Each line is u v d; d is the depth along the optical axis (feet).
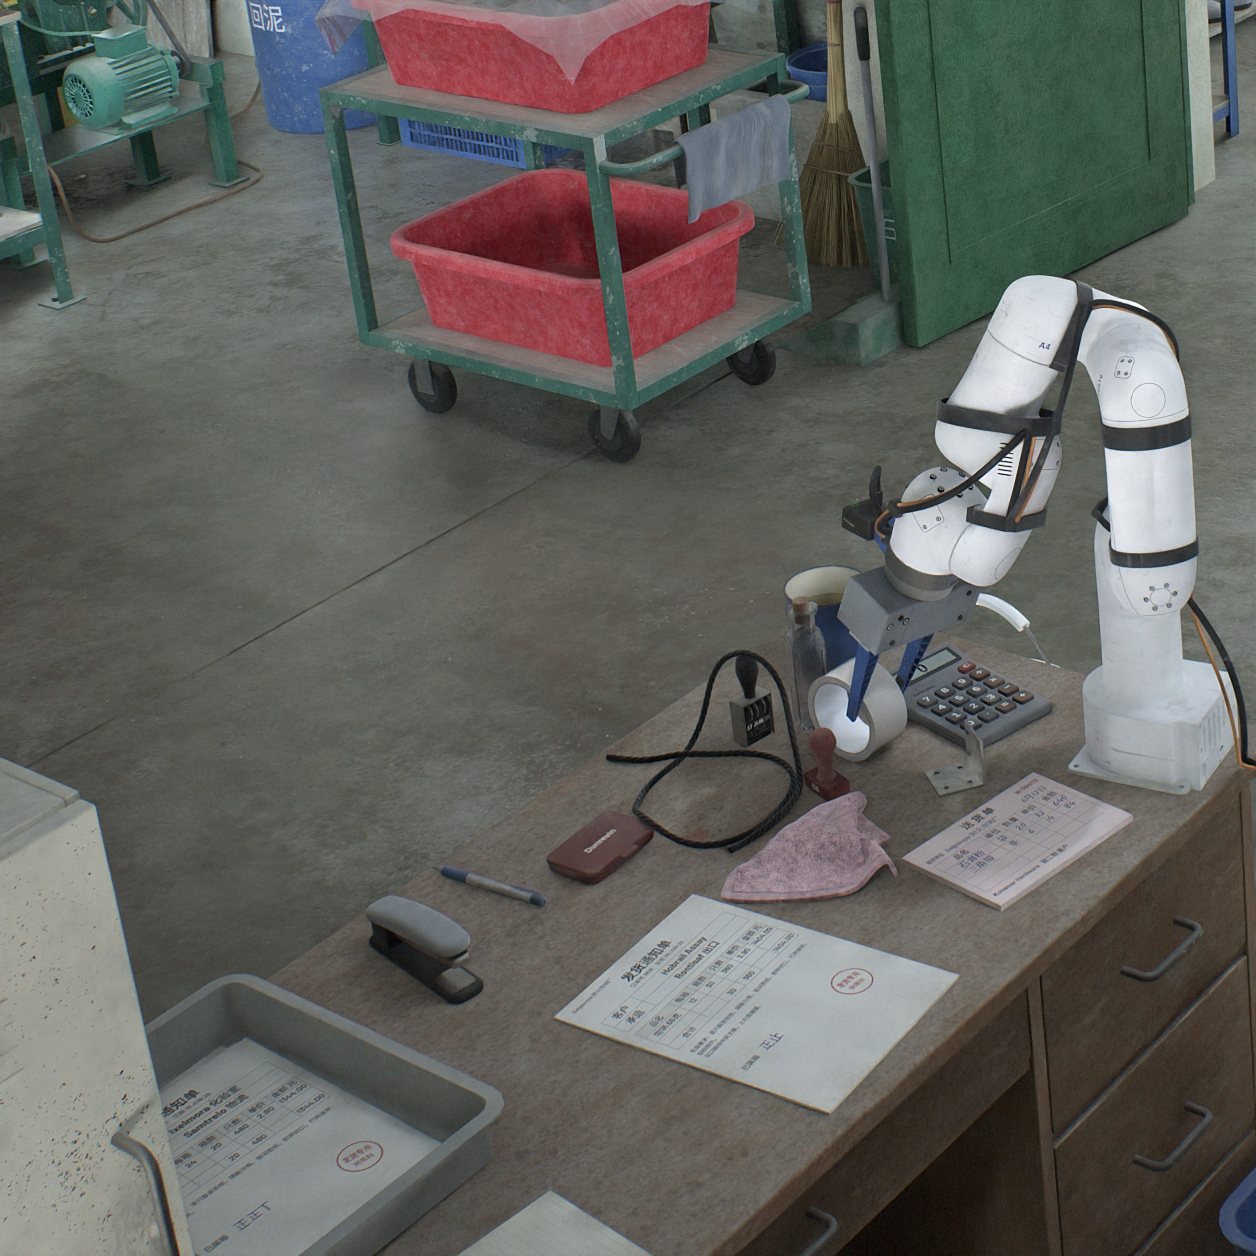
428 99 17.449
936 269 18.826
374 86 17.819
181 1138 7.612
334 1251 7.020
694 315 17.939
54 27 22.815
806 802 9.024
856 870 8.603
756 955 8.240
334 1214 7.264
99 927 6.025
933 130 18.530
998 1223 8.781
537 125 16.741
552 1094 7.723
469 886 8.731
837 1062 7.734
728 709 9.627
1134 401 8.207
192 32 27.211
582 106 16.855
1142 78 20.092
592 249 19.109
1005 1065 8.283
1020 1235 8.735
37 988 5.916
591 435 17.640
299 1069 7.856
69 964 5.975
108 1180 6.158
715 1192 7.283
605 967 8.264
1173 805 8.825
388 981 8.290
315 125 24.612
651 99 17.051
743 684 9.315
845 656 9.775
